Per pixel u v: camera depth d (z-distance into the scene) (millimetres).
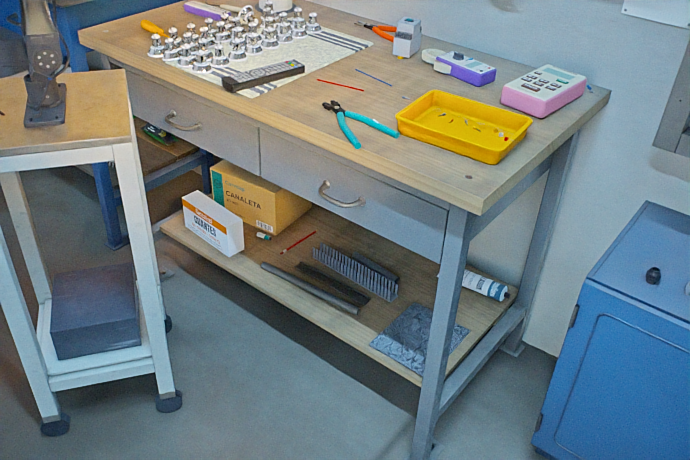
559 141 1366
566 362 1474
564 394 1520
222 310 2132
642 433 1430
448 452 1732
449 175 1202
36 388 1603
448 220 1252
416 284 1941
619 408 1439
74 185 2691
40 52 1292
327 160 1391
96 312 1648
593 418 1498
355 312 1814
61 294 1697
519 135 1261
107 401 1823
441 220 1266
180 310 2125
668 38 1420
